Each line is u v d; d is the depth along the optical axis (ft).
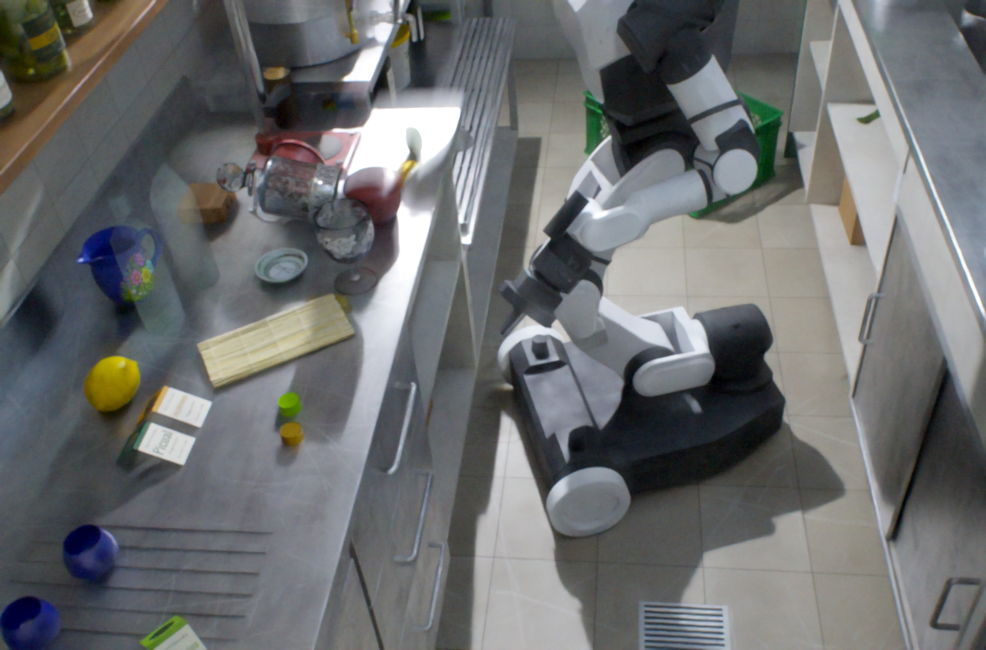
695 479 7.888
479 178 8.555
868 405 7.534
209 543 4.252
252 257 5.843
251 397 4.933
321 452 4.613
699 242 10.486
